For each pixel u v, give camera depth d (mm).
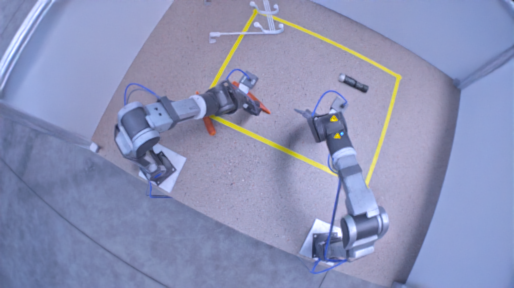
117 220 1721
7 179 1751
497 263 474
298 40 1076
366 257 907
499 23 624
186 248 1694
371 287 1632
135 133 552
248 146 989
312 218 939
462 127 956
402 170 973
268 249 1698
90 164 1796
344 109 788
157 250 1686
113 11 788
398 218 935
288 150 986
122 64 994
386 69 1057
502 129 676
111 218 1722
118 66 974
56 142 1825
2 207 1697
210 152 983
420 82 1049
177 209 1745
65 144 1823
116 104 1018
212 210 943
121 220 1721
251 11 1103
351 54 1067
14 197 1722
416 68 1062
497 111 730
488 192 655
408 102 1029
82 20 672
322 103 1023
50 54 610
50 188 1751
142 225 1718
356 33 1089
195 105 675
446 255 732
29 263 1611
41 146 1816
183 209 1746
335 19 1101
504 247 477
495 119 732
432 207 941
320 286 1643
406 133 1002
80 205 1733
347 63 1058
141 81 1037
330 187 961
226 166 974
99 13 729
